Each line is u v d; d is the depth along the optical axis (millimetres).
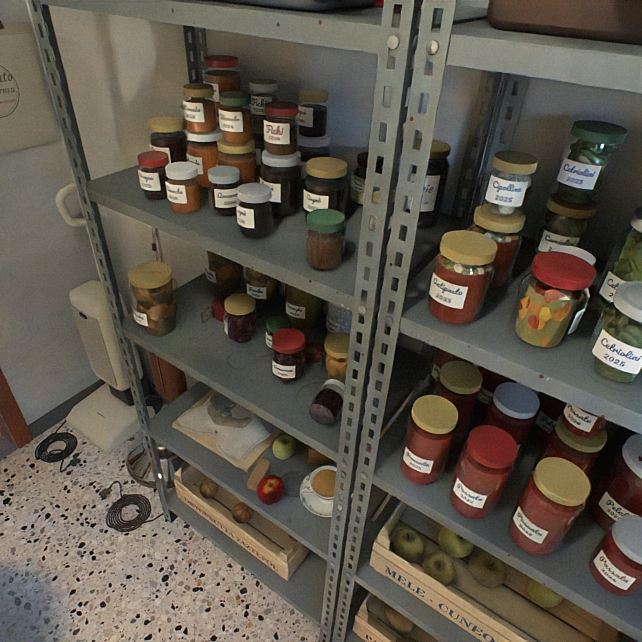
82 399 2239
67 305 2003
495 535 850
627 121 774
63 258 1910
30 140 1629
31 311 1881
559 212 778
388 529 1201
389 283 694
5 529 1773
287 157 906
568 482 749
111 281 1227
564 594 794
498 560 1144
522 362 641
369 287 719
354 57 980
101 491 1893
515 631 1087
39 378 2021
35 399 2043
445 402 874
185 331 1268
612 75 439
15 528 1777
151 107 1393
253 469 1408
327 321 1211
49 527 1785
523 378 644
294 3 606
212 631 1534
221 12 644
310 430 1021
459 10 734
